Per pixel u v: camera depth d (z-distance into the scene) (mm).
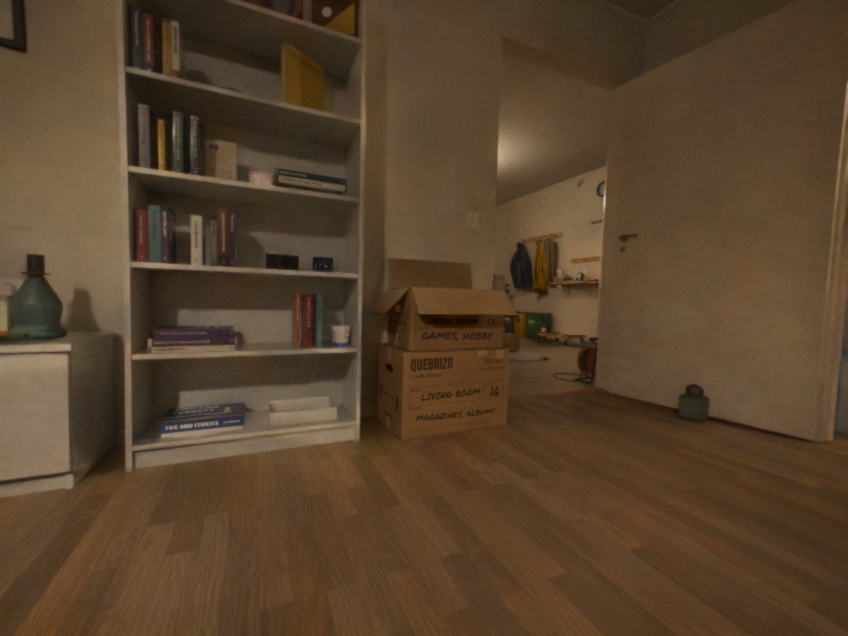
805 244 1785
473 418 1785
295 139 1710
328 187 1551
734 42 2007
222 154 1482
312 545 942
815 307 1760
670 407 2297
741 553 966
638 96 2411
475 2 2069
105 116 1466
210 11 1390
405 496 1182
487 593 805
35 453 1134
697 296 2144
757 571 903
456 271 2077
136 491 1178
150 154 1313
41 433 1136
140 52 1281
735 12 2124
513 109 3784
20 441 1119
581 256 5665
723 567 912
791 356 1827
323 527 1015
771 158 1884
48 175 1411
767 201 1896
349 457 1455
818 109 1752
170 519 1038
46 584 808
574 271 5787
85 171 1452
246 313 1672
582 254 5648
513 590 815
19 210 1386
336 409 1630
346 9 1561
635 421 2003
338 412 1723
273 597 781
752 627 748
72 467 1186
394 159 1938
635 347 2431
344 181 1574
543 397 2442
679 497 1230
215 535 973
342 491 1202
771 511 1168
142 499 1134
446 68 2023
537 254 6275
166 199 1530
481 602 781
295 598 779
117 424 1539
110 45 1461
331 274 1540
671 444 1691
